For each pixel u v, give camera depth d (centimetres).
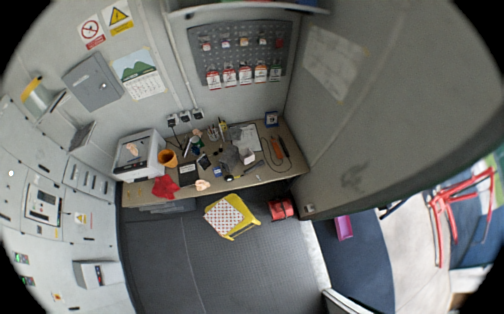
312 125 92.0
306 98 89.0
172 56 64.9
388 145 41.4
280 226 156.4
